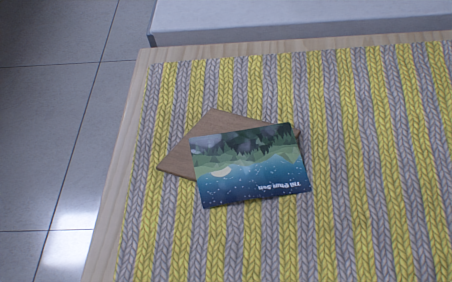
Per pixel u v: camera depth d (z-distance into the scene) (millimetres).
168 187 578
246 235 537
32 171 1844
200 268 523
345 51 658
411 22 692
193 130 609
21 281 1621
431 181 548
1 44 2219
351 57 652
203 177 574
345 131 593
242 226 543
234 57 673
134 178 589
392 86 621
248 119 611
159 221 556
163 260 532
